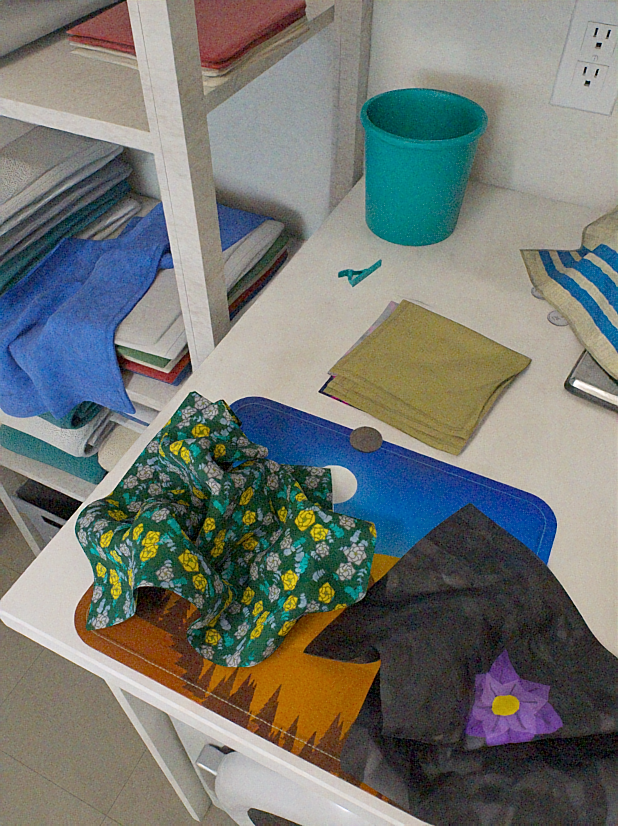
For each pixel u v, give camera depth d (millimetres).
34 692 1313
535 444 566
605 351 607
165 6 454
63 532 507
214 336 683
